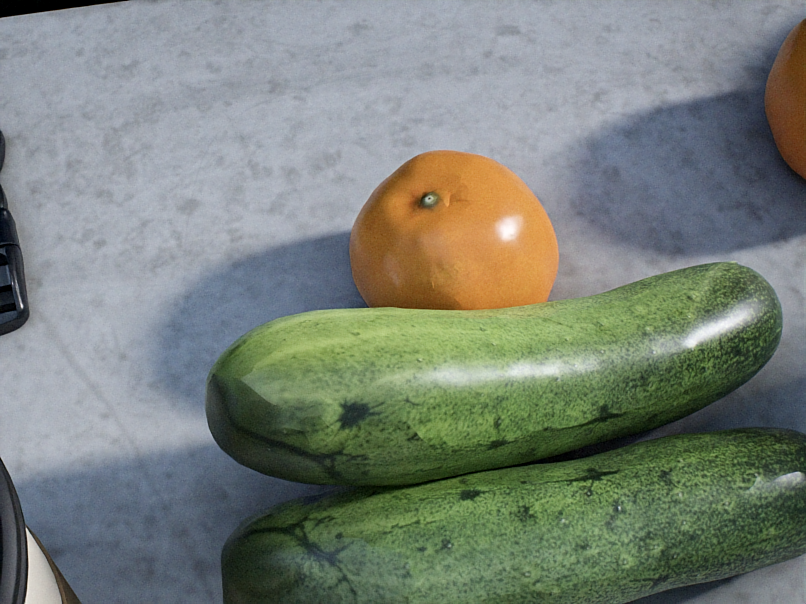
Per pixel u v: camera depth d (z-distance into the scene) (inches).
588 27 17.10
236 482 14.87
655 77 16.53
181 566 14.49
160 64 18.01
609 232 15.57
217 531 14.62
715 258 15.15
